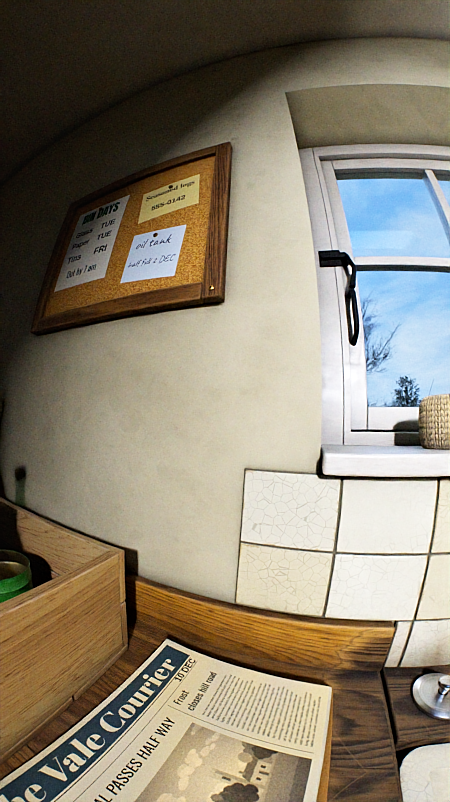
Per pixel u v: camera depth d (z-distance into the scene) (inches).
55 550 10.69
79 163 23.39
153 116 20.28
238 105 16.18
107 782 2.54
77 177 22.48
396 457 8.61
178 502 12.54
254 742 4.40
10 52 12.95
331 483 10.08
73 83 20.63
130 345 15.00
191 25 14.66
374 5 8.80
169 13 12.90
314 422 10.98
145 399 14.06
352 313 17.90
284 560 10.15
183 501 12.46
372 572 8.77
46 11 9.34
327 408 17.04
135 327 15.09
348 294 17.51
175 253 14.45
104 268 16.51
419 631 7.35
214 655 9.35
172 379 13.66
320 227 18.96
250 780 3.01
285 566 10.09
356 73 12.73
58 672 5.38
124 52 17.52
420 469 8.19
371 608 8.41
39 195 25.56
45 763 2.56
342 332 17.37
